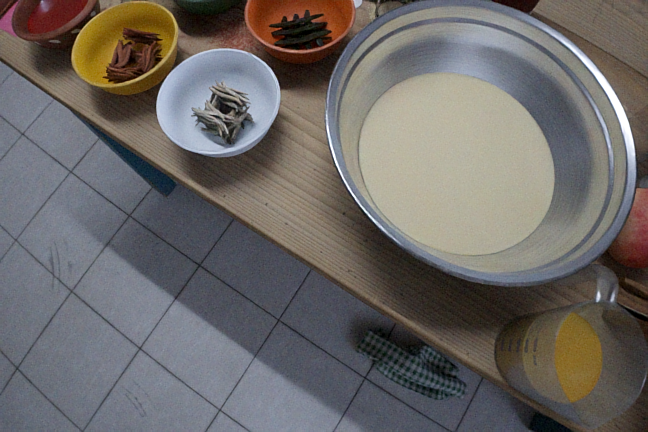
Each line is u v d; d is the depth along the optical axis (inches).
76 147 57.79
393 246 16.59
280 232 16.79
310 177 17.68
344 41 20.37
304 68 19.75
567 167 15.97
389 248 16.56
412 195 16.14
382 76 17.23
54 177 56.07
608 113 14.30
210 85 18.36
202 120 16.96
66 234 53.04
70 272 51.19
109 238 52.89
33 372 46.53
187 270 51.44
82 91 19.36
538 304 15.73
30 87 61.91
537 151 16.88
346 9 18.75
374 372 47.19
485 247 15.39
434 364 46.47
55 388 45.95
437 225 15.70
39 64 20.06
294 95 19.19
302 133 18.46
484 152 16.84
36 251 52.14
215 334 48.68
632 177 12.88
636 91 19.60
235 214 17.09
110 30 18.92
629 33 21.15
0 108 60.56
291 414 45.52
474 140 17.04
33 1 19.06
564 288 15.94
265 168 17.83
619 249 14.97
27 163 56.91
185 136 17.30
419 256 11.87
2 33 21.03
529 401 14.51
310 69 19.73
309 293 50.46
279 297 50.28
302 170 17.80
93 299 50.00
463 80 18.15
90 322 48.96
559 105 16.33
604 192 13.76
